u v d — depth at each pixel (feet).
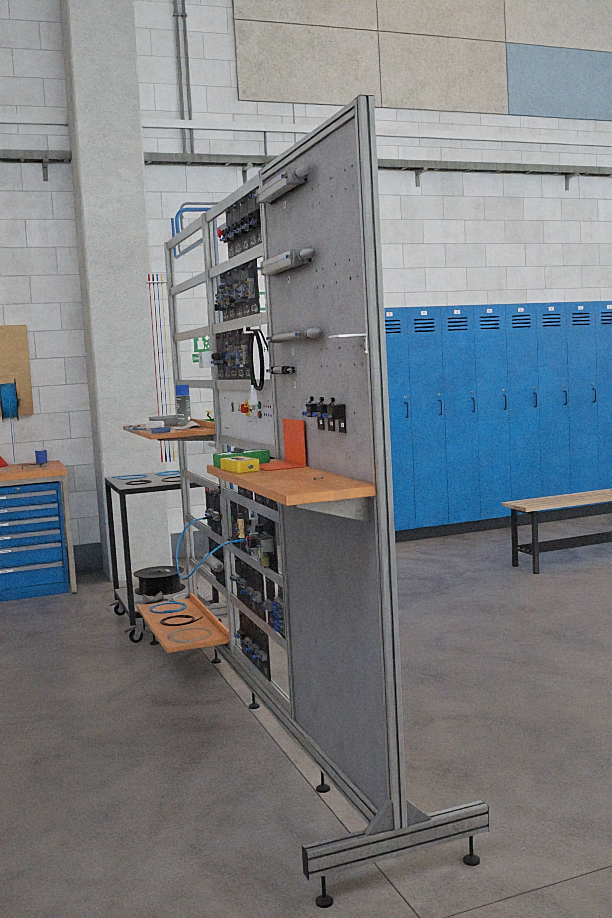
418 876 8.070
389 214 23.678
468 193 24.454
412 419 22.570
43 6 20.242
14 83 20.165
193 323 22.069
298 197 8.828
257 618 11.668
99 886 8.177
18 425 20.808
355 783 8.768
